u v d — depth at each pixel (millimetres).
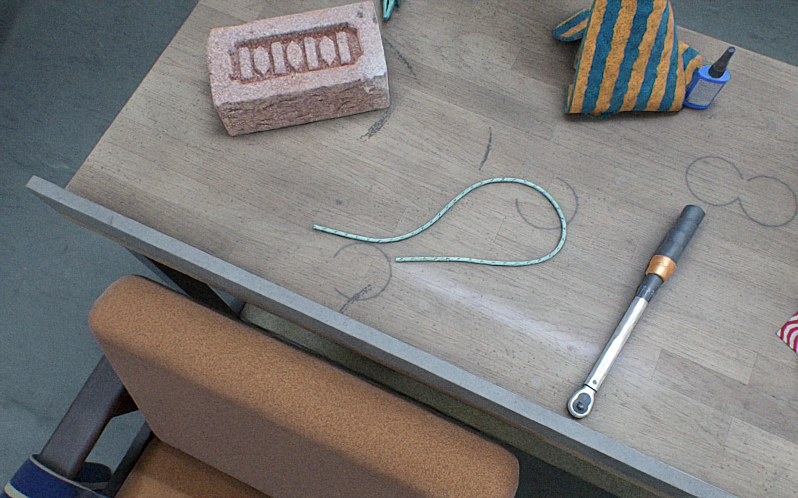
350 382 776
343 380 776
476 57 920
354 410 754
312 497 956
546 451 1372
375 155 869
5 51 1904
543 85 903
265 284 745
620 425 746
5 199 1742
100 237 1702
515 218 835
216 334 790
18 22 1939
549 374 766
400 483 739
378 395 771
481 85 905
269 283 745
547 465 1496
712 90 848
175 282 1134
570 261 814
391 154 869
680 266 811
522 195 846
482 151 869
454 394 766
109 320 791
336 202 846
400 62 919
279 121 868
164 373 797
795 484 723
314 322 752
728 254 815
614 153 866
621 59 797
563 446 747
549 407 753
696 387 760
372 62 830
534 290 802
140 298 807
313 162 866
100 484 1218
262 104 827
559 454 1370
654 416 749
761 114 883
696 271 808
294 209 843
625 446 680
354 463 751
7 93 1855
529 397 757
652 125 879
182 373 780
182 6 1954
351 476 792
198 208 845
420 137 878
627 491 1344
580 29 912
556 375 766
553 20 940
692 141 870
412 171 860
